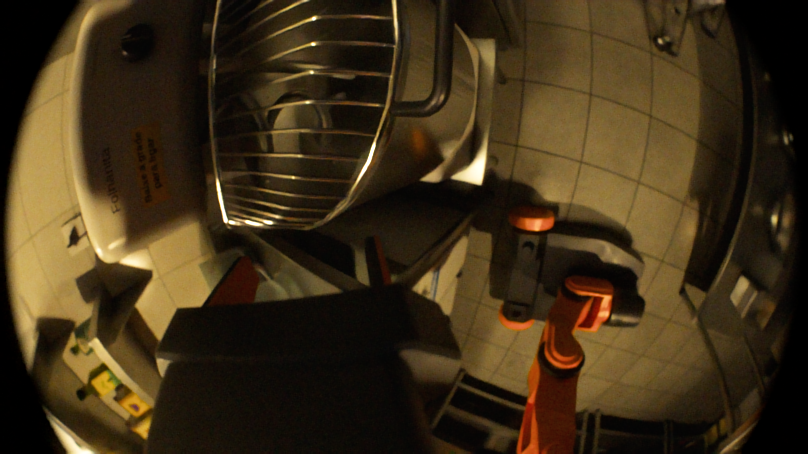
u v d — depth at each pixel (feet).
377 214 3.099
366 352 0.169
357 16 0.370
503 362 4.493
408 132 0.674
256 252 1.821
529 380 1.695
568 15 1.646
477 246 3.892
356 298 0.219
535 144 2.781
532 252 2.720
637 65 1.406
